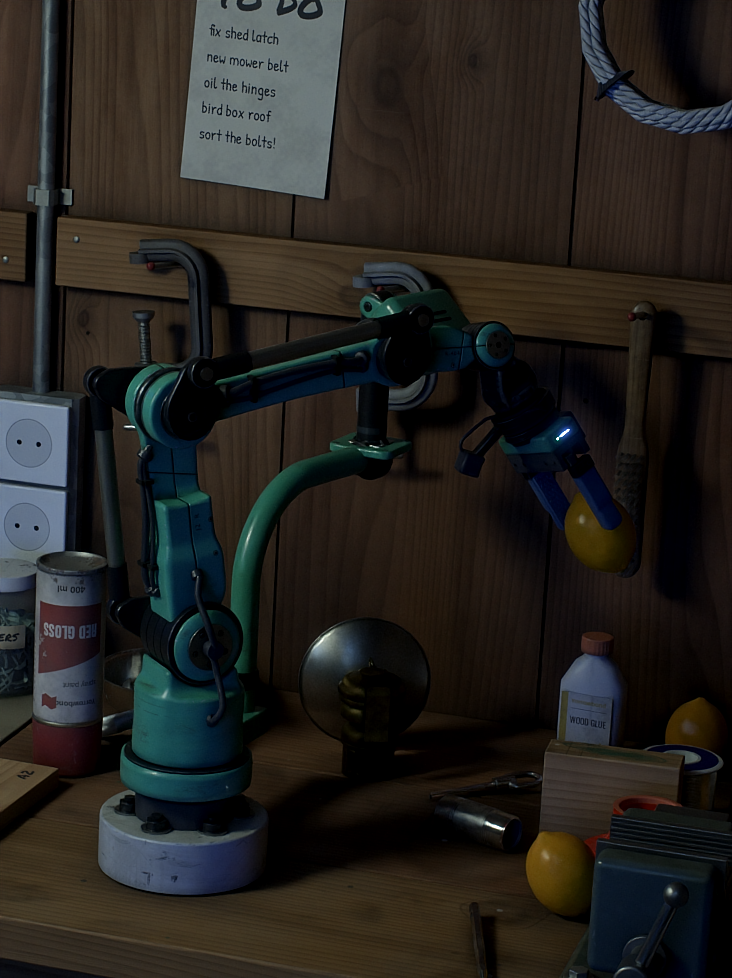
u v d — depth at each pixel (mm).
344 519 2837
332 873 2420
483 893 2394
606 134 2677
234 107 2773
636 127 2667
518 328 2720
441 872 2435
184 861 2344
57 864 2407
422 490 2807
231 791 2364
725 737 2675
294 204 2785
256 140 2774
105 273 2830
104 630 2599
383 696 2601
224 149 2785
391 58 2720
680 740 2669
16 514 2896
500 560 2799
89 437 2898
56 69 2806
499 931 2318
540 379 2747
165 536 2320
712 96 2641
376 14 2715
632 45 2651
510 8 2676
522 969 2246
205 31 2765
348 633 2682
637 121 2666
